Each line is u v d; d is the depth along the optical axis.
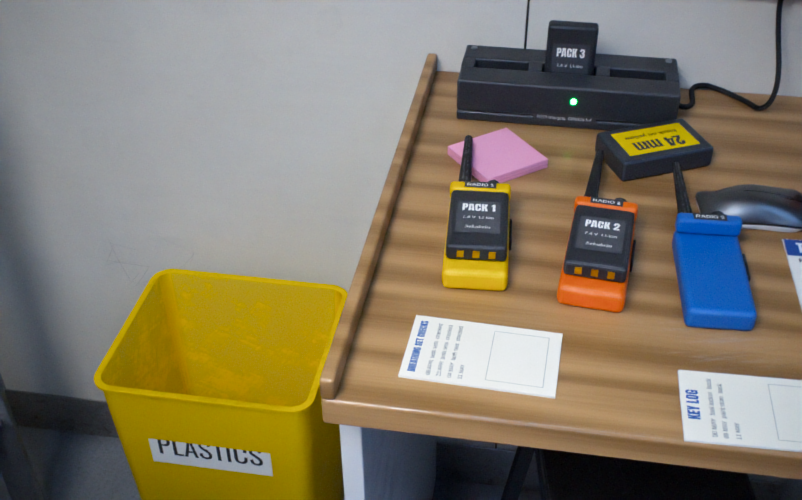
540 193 1.025
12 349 1.704
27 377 1.743
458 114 1.140
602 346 0.842
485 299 0.892
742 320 0.845
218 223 1.458
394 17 1.213
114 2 1.262
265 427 1.299
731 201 0.969
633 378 0.812
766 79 1.185
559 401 0.792
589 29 1.092
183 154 1.391
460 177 1.003
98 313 1.615
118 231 1.499
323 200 1.401
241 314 1.513
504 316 0.873
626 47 1.189
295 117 1.324
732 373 0.816
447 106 1.170
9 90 1.373
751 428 0.764
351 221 1.415
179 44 1.284
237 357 1.568
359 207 1.398
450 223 0.916
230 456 1.351
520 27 1.194
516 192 1.026
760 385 0.800
